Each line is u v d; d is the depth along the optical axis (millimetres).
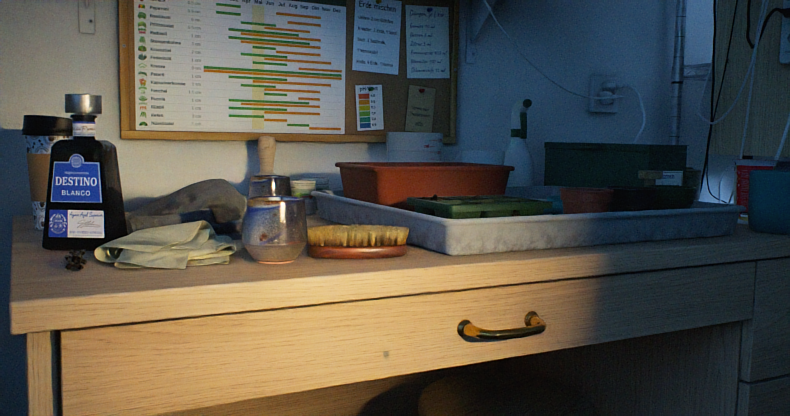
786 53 1478
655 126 1841
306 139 1379
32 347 614
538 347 857
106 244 747
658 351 1203
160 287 639
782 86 1531
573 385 1391
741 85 1618
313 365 719
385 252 807
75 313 600
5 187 1157
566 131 1702
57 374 626
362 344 743
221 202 982
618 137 1783
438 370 1511
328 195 1121
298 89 1366
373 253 802
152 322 641
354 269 742
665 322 958
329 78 1394
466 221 821
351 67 1415
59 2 1169
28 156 969
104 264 743
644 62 1802
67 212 809
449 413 1114
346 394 1412
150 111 1243
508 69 1606
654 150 1345
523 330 785
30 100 1162
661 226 987
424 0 1478
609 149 1430
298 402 1365
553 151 1582
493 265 801
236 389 683
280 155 1372
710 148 1694
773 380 1085
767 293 1057
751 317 1044
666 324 960
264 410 1334
